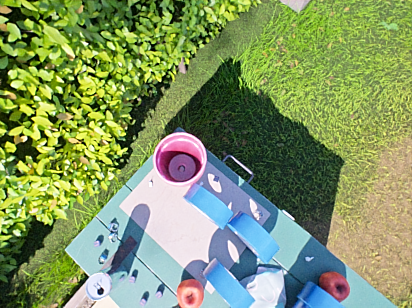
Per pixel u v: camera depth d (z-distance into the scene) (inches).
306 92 60.23
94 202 52.86
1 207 29.23
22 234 44.83
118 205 31.09
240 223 26.11
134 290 28.52
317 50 63.51
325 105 59.33
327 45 63.95
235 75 61.39
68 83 36.09
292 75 61.47
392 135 57.40
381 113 58.88
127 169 54.84
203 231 30.27
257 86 57.12
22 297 47.91
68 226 51.50
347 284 26.83
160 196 31.37
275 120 58.19
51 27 22.37
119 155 50.03
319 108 58.85
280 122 58.06
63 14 22.41
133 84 42.86
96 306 46.44
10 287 48.36
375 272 49.53
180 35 39.72
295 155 55.69
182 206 31.05
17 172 36.03
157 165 28.57
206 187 31.71
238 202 31.23
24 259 49.73
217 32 60.12
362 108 59.20
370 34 64.96
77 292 43.90
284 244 29.99
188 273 29.05
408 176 54.83
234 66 59.34
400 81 61.26
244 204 31.17
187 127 56.19
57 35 22.45
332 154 55.98
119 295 28.37
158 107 58.91
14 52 23.39
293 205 52.95
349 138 57.12
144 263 29.41
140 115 58.33
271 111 58.80
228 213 26.58
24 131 28.17
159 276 28.94
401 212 52.72
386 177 54.73
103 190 53.56
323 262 29.47
